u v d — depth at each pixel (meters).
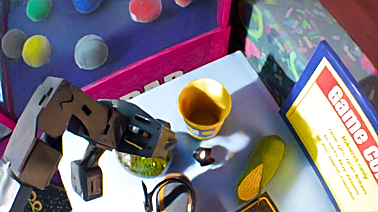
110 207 0.526
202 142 0.578
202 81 0.509
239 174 0.549
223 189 0.538
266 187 0.537
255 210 0.519
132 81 0.751
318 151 0.496
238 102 0.611
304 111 0.489
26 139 0.237
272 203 0.523
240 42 0.929
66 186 0.543
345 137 0.395
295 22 0.702
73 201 0.530
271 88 0.871
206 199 0.531
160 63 0.743
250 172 0.498
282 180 0.541
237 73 0.639
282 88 0.802
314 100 0.442
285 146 0.569
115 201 0.531
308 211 0.512
